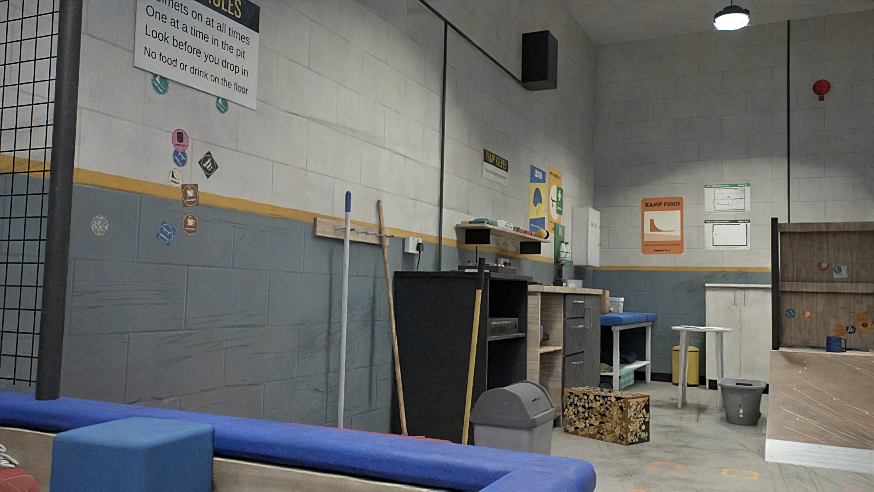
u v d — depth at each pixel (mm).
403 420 3614
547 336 4678
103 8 2282
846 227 5471
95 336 2245
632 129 7851
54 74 2129
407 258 4074
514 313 4280
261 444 1120
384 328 3837
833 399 4470
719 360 5644
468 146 4865
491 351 4324
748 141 7349
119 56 2333
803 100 7166
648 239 7692
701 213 7487
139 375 2394
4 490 1159
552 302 4803
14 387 2015
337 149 3447
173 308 2525
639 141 7809
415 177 4168
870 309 5404
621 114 7913
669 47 7749
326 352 3354
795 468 3776
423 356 3825
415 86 4176
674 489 3275
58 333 1393
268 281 2984
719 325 6946
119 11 2335
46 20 2109
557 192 6733
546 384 4780
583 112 7612
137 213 2390
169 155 2514
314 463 1080
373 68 3753
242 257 2843
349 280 3534
